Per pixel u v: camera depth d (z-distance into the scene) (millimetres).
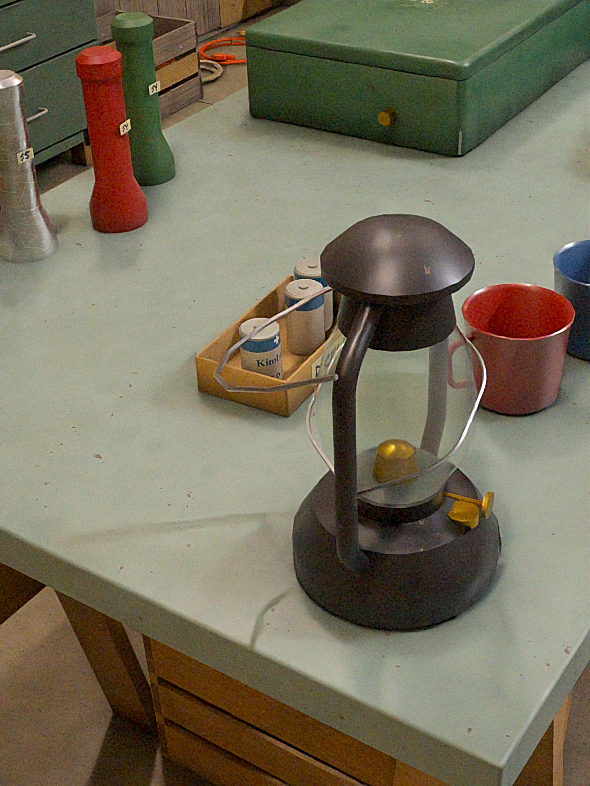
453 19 1463
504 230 1228
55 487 900
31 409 989
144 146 1342
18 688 1734
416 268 651
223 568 816
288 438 940
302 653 747
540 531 834
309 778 1432
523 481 882
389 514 749
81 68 1173
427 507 753
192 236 1247
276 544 835
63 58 3082
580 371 1002
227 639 763
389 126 1416
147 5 3953
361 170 1372
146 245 1234
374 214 1272
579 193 1296
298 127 1492
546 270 1153
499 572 801
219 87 3858
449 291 657
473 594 765
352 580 748
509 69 1432
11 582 1418
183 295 1141
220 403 985
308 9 1524
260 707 1415
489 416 953
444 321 684
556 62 1559
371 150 1420
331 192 1324
